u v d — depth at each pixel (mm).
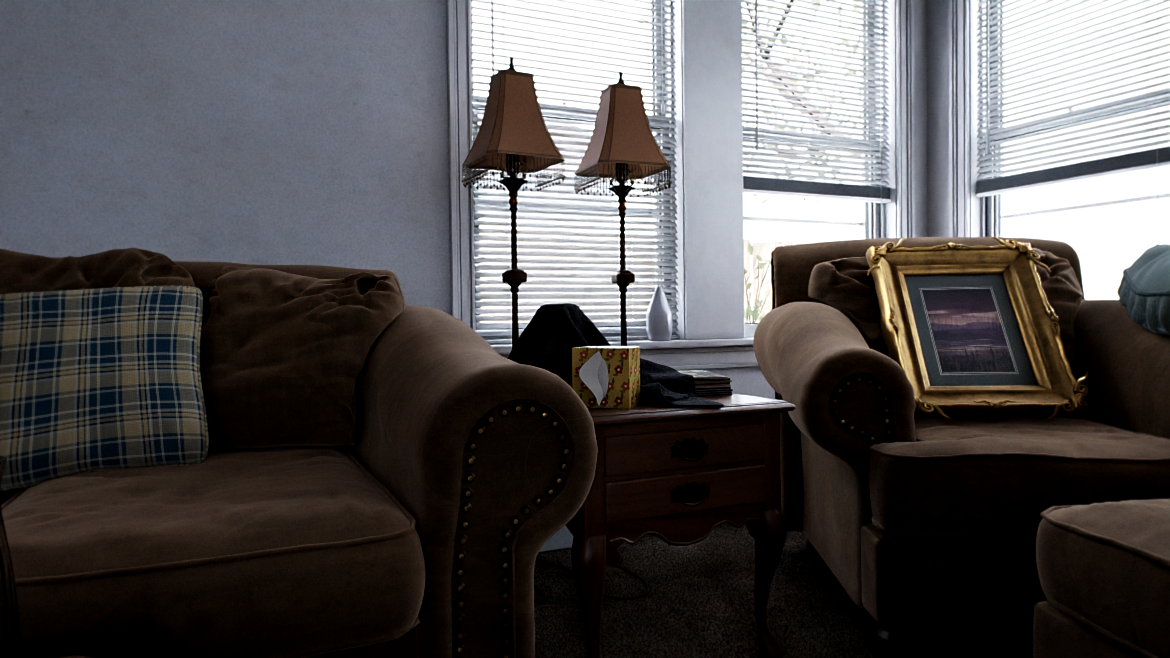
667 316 2437
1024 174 2634
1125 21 2343
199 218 1912
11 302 1298
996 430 1688
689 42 2499
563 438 1189
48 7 1775
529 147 1856
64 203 1793
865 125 2861
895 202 2906
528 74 1905
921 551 1470
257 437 1469
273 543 955
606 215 2412
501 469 1155
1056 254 2228
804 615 1795
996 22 2721
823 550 1926
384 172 2102
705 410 1472
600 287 2418
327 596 942
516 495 1165
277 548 943
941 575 1468
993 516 1413
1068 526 1097
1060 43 2521
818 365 1610
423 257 2150
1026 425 1763
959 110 2826
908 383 1583
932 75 2943
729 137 2570
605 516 1402
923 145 2964
